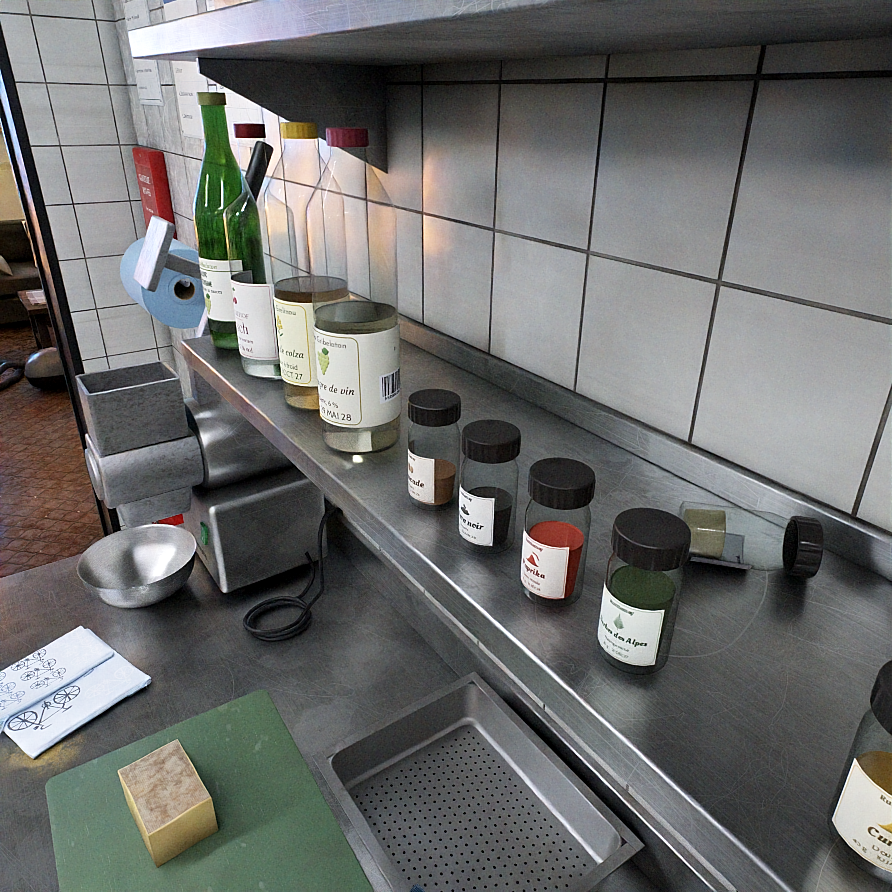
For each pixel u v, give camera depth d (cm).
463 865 84.5
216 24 60.7
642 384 67.3
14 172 201.3
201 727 100.9
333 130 57.4
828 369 52.2
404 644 118.6
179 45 69.7
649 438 66.9
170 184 183.0
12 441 386.3
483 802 91.9
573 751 90.3
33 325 518.0
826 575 51.9
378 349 63.8
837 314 50.8
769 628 46.6
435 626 114.7
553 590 47.1
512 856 85.5
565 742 91.4
